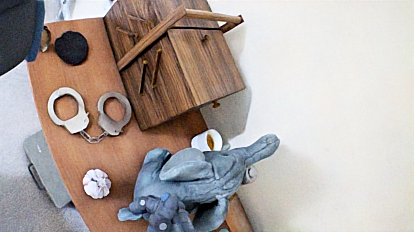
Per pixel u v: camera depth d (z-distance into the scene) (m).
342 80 0.481
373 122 0.457
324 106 0.524
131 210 0.324
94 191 0.390
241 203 0.761
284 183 0.646
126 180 0.481
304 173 0.601
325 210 0.586
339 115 0.507
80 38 0.475
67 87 0.434
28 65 0.368
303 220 0.638
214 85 0.479
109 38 0.538
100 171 0.419
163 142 0.588
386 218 0.469
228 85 0.516
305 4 0.477
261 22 0.556
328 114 0.523
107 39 0.541
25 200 0.777
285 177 0.639
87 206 0.394
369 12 0.392
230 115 0.690
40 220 0.801
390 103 0.420
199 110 0.720
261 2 0.538
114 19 0.510
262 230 0.743
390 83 0.409
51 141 0.379
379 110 0.441
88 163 0.427
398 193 0.439
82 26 0.491
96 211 0.405
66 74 0.438
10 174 0.756
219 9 0.610
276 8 0.522
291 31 0.519
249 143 0.679
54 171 0.854
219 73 0.504
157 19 0.428
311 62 0.514
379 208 0.480
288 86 0.566
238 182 0.412
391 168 0.445
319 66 0.505
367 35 0.413
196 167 0.377
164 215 0.272
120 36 0.509
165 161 0.519
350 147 0.507
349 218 0.543
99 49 0.517
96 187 0.395
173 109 0.462
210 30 0.531
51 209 0.869
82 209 0.384
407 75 0.376
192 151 0.443
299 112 0.567
